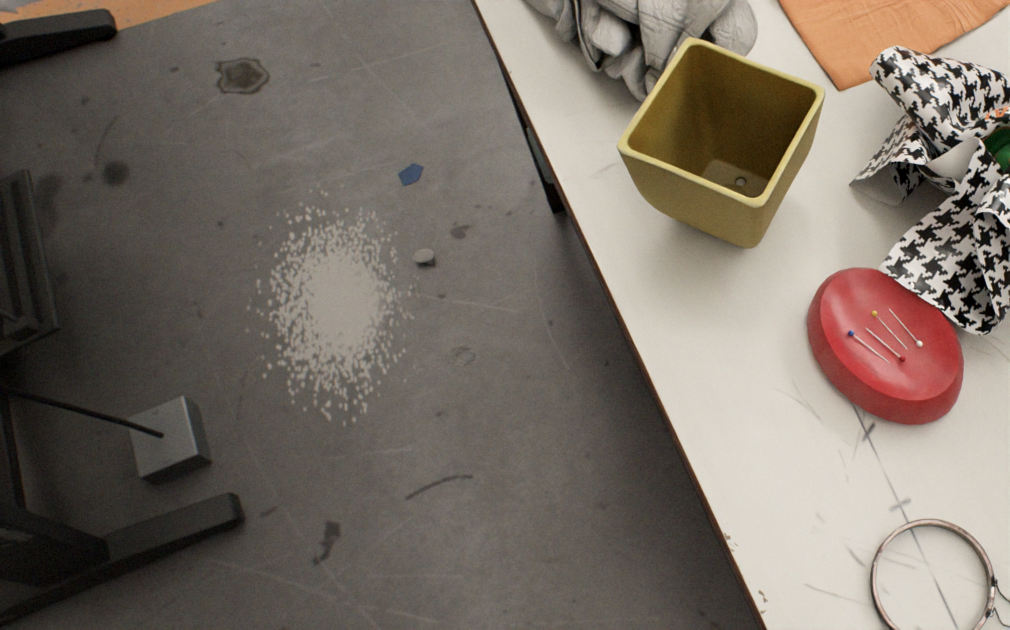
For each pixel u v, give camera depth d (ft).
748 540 1.642
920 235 1.803
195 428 4.514
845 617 1.595
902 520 1.673
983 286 1.832
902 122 1.978
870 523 1.667
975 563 1.648
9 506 3.596
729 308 1.836
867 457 1.720
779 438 1.726
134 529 4.213
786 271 1.879
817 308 1.754
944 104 1.830
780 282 1.867
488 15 2.120
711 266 1.874
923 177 1.961
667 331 1.806
